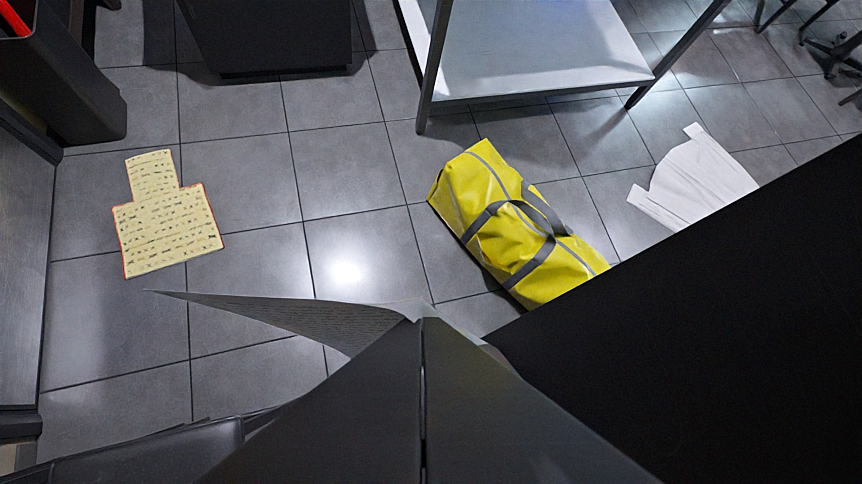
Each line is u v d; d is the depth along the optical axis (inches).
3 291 46.36
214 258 58.51
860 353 8.17
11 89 50.86
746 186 79.46
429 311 5.01
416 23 71.16
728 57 96.08
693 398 12.54
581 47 75.44
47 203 56.39
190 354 53.10
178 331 53.93
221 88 70.33
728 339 10.99
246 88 71.15
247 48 64.51
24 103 53.28
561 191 72.86
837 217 8.12
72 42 53.50
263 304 6.26
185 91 68.96
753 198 9.65
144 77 68.80
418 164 70.41
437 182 66.03
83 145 62.26
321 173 66.73
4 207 48.79
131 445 24.44
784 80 95.92
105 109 58.76
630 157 78.68
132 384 50.70
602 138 79.52
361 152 69.57
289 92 72.24
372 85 75.83
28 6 49.83
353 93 74.39
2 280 46.51
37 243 53.06
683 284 12.11
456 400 2.27
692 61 93.38
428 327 4.19
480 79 68.19
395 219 65.50
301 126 69.78
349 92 74.34
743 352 10.63
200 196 61.53
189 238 58.54
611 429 17.14
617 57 75.89
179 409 50.41
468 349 3.33
